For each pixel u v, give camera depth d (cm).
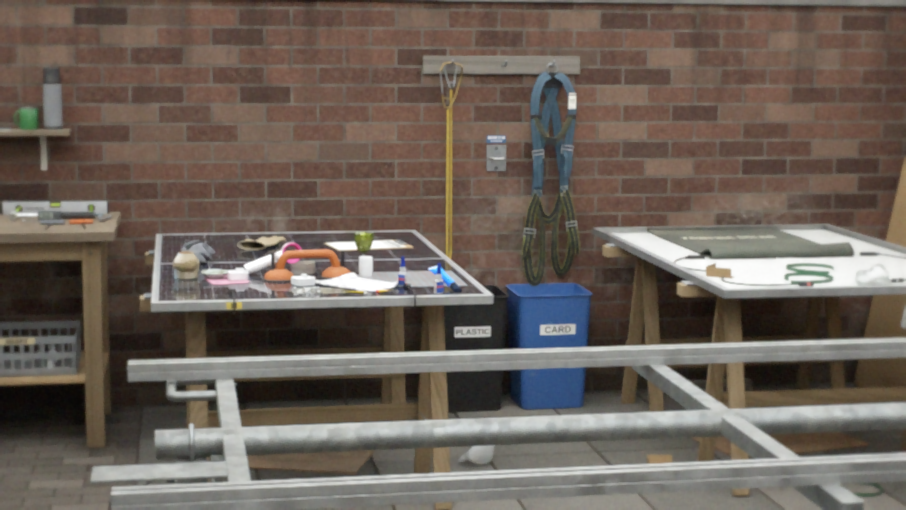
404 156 695.4
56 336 623.2
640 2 702.5
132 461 602.2
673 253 639.3
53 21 660.3
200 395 343.8
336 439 307.8
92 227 618.9
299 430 307.3
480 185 703.5
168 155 676.9
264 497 256.3
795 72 722.4
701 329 732.3
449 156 699.0
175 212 680.9
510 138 702.8
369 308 702.5
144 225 679.3
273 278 545.5
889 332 714.1
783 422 324.4
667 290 726.5
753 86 719.8
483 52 695.0
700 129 718.2
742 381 566.5
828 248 632.4
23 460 602.7
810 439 639.3
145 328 685.8
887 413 328.6
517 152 704.3
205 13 671.0
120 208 676.4
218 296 515.1
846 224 737.8
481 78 696.5
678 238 681.1
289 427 307.8
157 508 253.3
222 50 674.5
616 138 711.6
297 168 687.7
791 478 272.6
